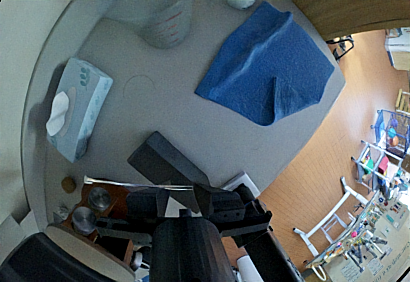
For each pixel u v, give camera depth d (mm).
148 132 283
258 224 122
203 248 72
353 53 1070
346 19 135
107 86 222
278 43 244
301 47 250
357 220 1107
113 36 196
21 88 88
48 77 146
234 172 342
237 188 332
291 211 1782
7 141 85
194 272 54
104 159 287
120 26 191
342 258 2805
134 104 258
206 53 244
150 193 114
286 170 1490
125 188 305
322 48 256
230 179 348
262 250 183
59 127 183
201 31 225
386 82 1288
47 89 162
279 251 170
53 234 127
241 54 246
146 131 281
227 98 275
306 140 342
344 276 2209
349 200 2156
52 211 317
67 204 314
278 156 345
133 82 243
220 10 210
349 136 1502
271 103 292
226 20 221
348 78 1194
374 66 1153
